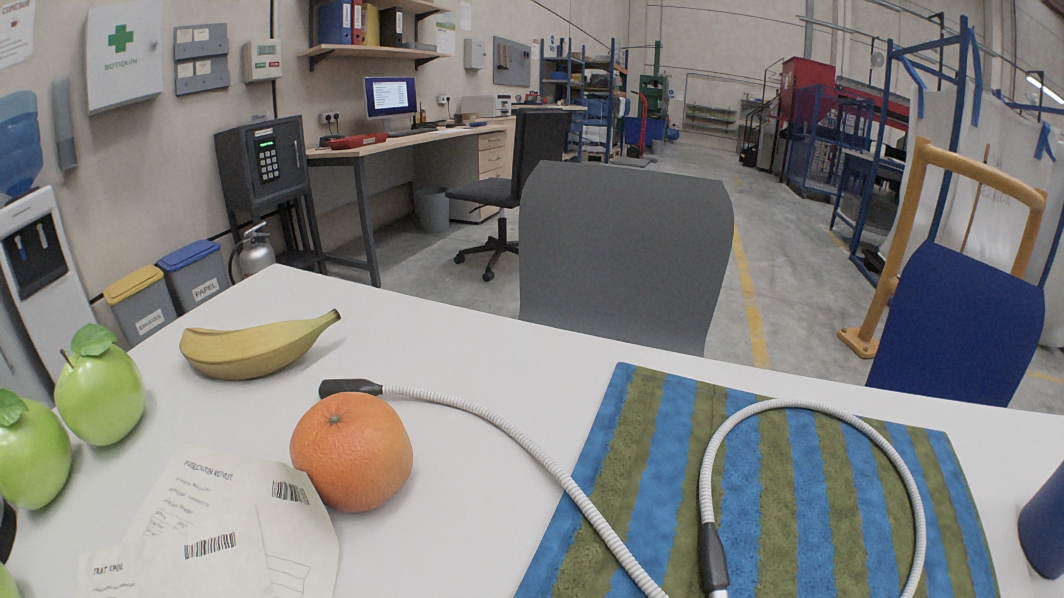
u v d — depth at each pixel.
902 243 1.225
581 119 4.819
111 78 0.675
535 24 4.332
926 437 0.172
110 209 0.925
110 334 0.145
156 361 0.227
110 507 0.103
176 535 0.110
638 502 0.165
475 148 2.584
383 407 0.168
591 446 0.198
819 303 1.904
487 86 3.734
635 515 0.159
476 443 0.202
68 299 0.640
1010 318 0.352
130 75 0.757
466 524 0.157
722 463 0.183
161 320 1.081
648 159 6.642
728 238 0.643
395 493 0.157
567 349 0.284
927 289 0.451
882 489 0.147
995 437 0.153
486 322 0.314
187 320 0.289
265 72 1.453
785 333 1.626
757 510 0.154
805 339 1.578
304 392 0.225
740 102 9.592
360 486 0.138
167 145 1.136
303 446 0.139
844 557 0.119
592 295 0.759
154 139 1.058
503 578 0.134
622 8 8.360
